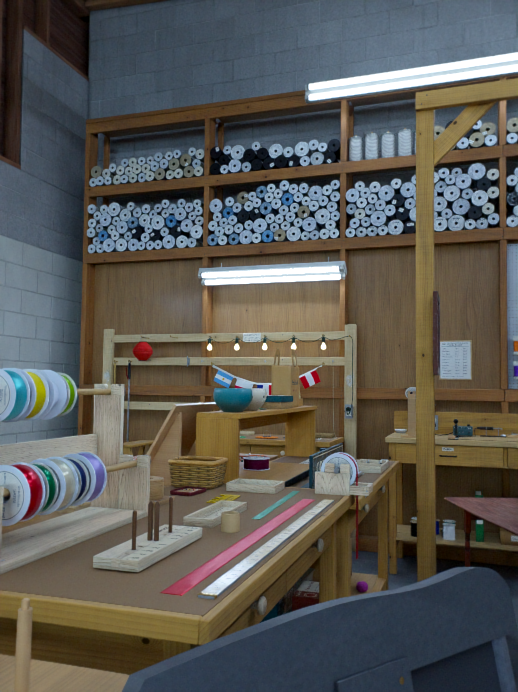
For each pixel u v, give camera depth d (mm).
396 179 4950
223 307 5494
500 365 4701
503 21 5273
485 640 742
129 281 5798
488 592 766
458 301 4890
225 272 5235
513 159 4978
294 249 5185
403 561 4597
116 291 5834
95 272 5915
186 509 1702
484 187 4755
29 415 1326
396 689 637
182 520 1562
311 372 5033
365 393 4933
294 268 5084
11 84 5513
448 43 5400
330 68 5708
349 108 5425
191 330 5575
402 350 4998
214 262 5546
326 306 5210
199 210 5483
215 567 1160
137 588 1039
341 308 5035
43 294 5768
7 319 5319
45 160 5815
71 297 6164
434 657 687
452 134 3354
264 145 5861
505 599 781
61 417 6004
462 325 4870
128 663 999
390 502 4319
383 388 4893
